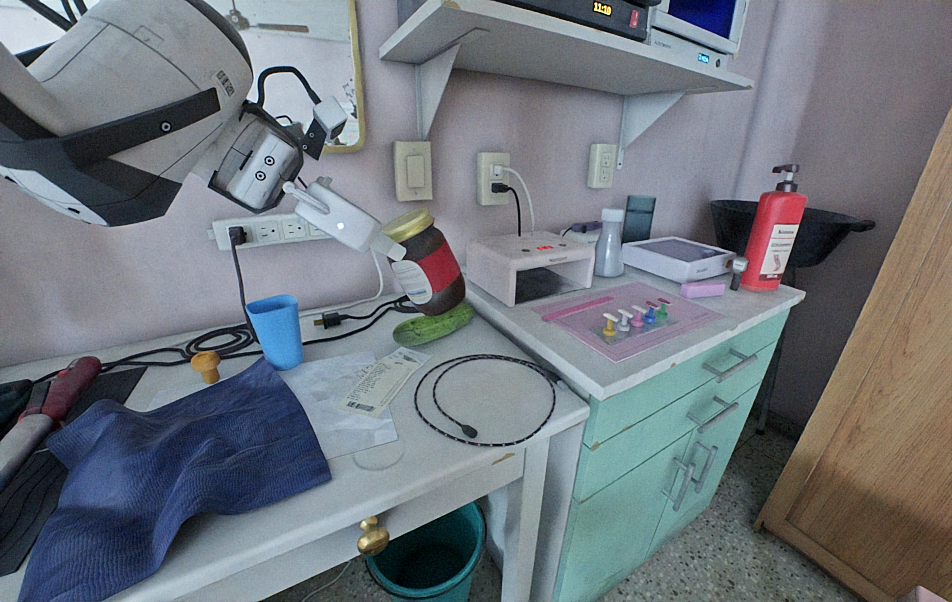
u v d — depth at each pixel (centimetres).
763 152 128.5
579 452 51.2
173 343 54.9
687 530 103.0
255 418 39.3
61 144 16.7
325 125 33.1
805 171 118.2
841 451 79.1
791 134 119.5
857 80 101.2
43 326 49.5
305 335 59.9
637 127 92.9
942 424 63.3
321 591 85.8
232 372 49.2
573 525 56.2
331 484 33.1
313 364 51.8
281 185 33.8
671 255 80.8
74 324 51.4
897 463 70.2
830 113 108.7
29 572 23.0
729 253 82.1
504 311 61.5
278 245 63.6
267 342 46.8
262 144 28.4
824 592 85.5
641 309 54.6
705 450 71.1
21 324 48.0
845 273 113.7
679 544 99.0
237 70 24.8
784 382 136.9
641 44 53.8
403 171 68.2
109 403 36.3
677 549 97.6
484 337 61.0
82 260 49.5
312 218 30.5
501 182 79.8
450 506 43.0
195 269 57.9
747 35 111.3
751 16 109.1
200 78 22.5
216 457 33.3
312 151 35.9
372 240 33.4
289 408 41.9
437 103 61.3
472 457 37.0
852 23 99.2
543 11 45.1
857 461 76.6
